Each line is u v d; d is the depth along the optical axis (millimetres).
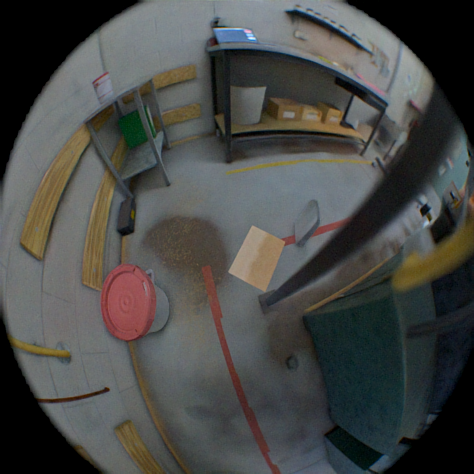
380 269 610
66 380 144
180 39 450
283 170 1200
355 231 164
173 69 689
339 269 886
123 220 885
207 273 862
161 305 675
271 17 342
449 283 133
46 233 237
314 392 605
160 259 884
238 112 1014
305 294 828
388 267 476
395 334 205
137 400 484
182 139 1380
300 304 807
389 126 1148
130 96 714
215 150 1288
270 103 1136
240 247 927
